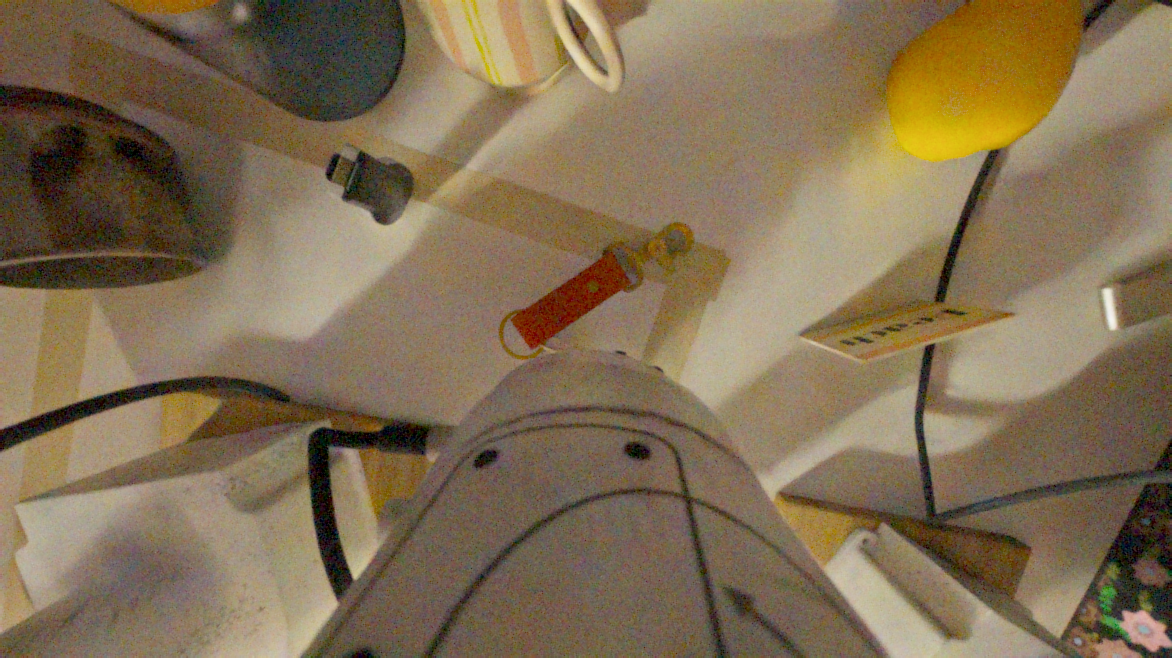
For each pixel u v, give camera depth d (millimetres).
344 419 256
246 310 260
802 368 266
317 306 260
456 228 253
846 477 277
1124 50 239
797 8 236
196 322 261
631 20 236
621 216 252
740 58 239
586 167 248
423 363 265
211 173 248
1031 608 292
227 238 254
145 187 202
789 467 276
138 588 169
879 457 275
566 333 263
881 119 244
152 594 169
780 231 254
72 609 155
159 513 183
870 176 249
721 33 237
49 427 97
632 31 237
